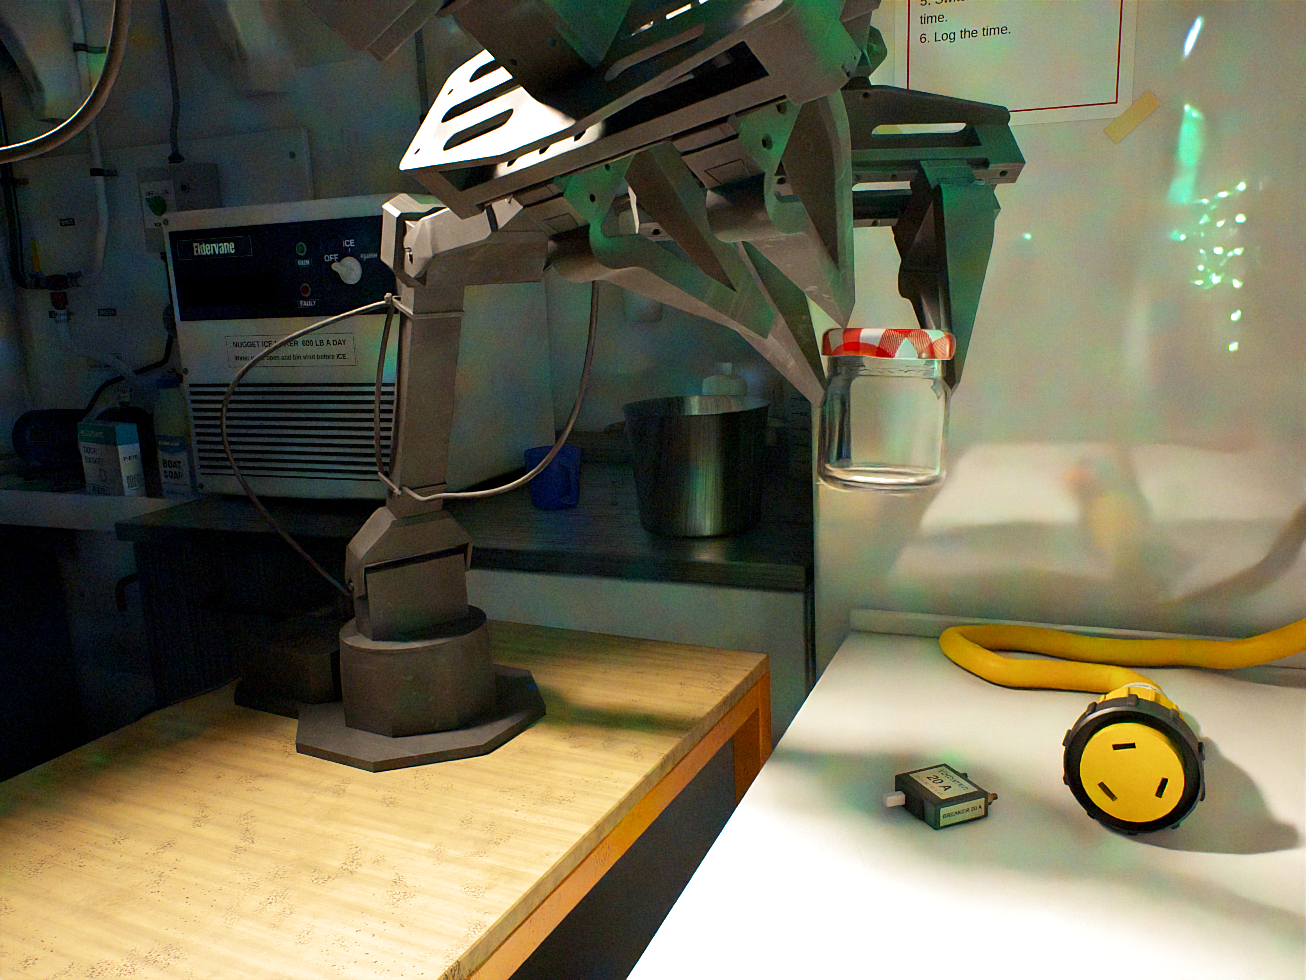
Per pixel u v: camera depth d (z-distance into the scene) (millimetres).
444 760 824
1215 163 944
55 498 1952
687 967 591
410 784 788
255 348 1641
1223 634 1019
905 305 1071
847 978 576
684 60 231
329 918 626
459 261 691
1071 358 1021
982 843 701
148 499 1862
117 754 864
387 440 1570
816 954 597
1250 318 957
